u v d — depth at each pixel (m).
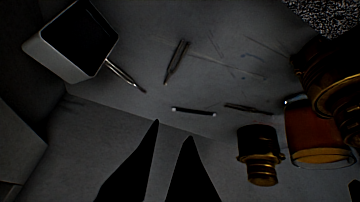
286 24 0.207
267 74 0.278
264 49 0.241
